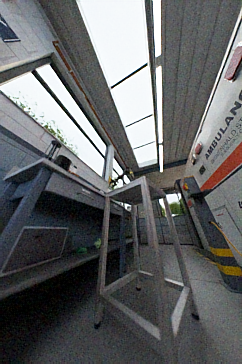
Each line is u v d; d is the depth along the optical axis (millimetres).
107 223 755
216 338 429
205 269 1155
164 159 3885
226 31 1395
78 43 1448
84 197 679
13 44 816
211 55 1574
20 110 768
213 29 1375
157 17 1117
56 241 630
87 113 1930
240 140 890
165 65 1660
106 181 1922
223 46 1507
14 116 724
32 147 796
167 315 321
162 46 1498
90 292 770
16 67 882
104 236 691
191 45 1495
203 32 1388
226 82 906
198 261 1443
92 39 1491
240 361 353
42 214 769
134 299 681
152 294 730
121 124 2567
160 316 327
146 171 4486
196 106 2225
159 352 300
